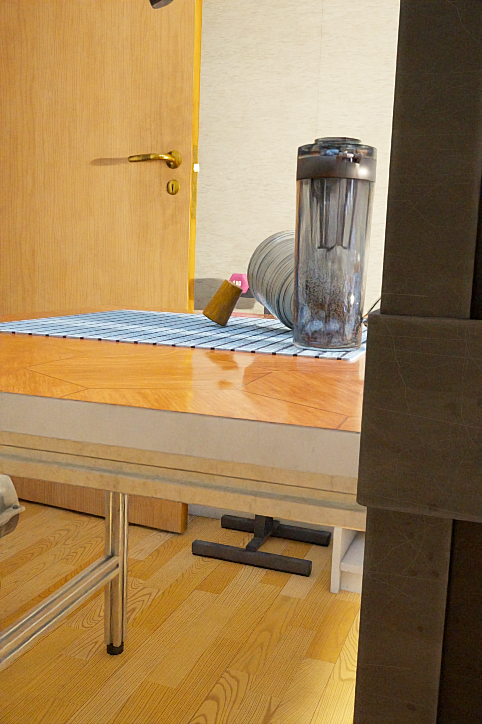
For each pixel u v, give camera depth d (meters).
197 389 0.528
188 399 0.489
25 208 2.193
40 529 2.108
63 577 1.801
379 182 1.962
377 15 1.912
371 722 0.097
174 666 1.427
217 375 0.595
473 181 0.084
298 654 1.489
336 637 1.562
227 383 0.558
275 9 2.006
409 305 0.088
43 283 2.196
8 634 1.124
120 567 1.431
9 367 0.595
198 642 1.520
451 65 0.083
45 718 1.253
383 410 0.089
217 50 2.079
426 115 0.085
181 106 1.934
